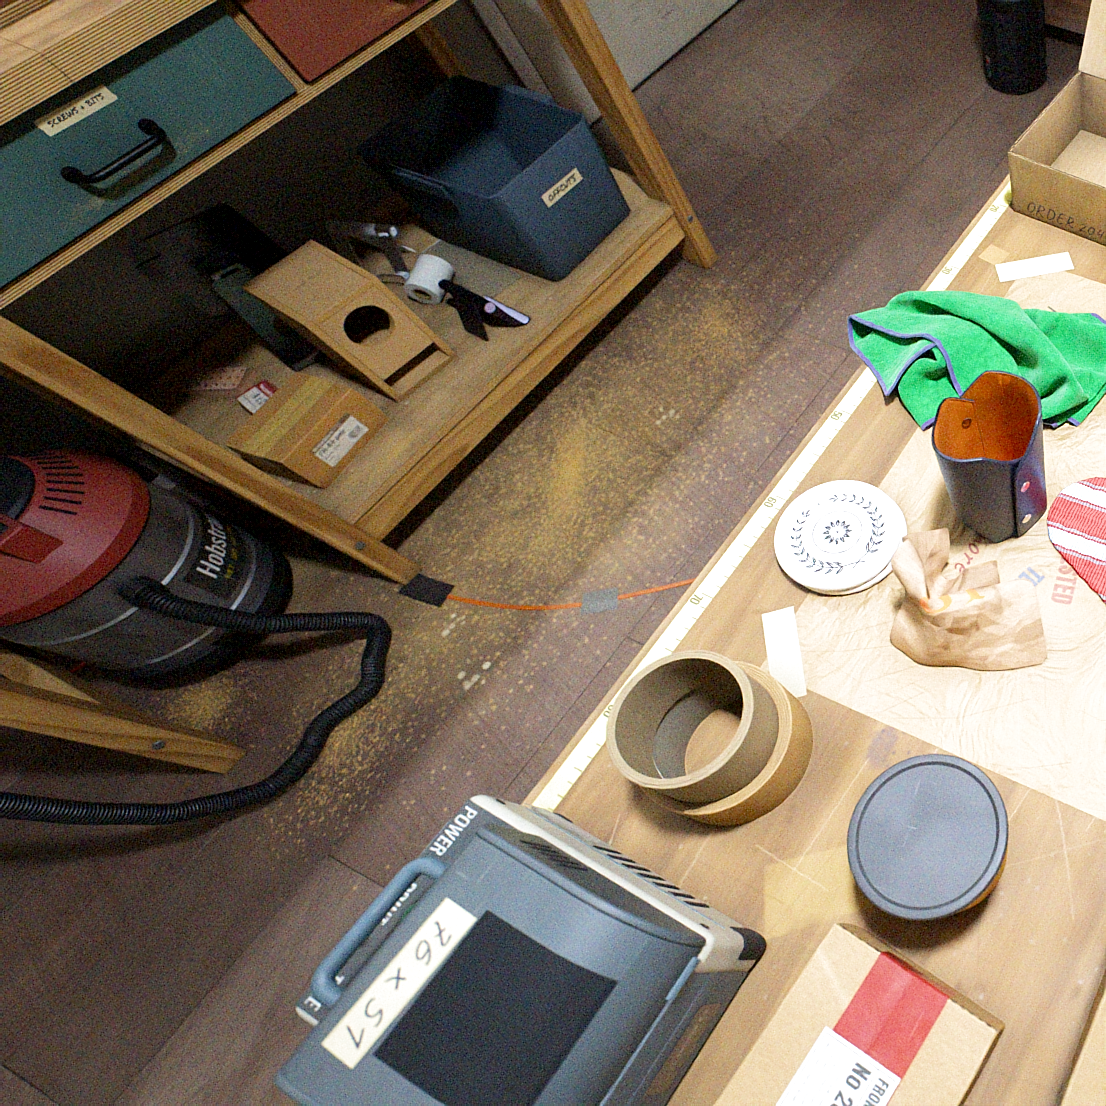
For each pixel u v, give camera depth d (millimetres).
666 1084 464
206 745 1343
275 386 1521
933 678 605
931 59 2355
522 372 1620
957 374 710
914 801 484
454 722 1439
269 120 1117
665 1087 465
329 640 1504
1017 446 650
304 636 1506
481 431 1588
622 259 1726
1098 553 652
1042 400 713
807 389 1795
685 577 1579
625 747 493
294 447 1372
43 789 1372
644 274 1800
